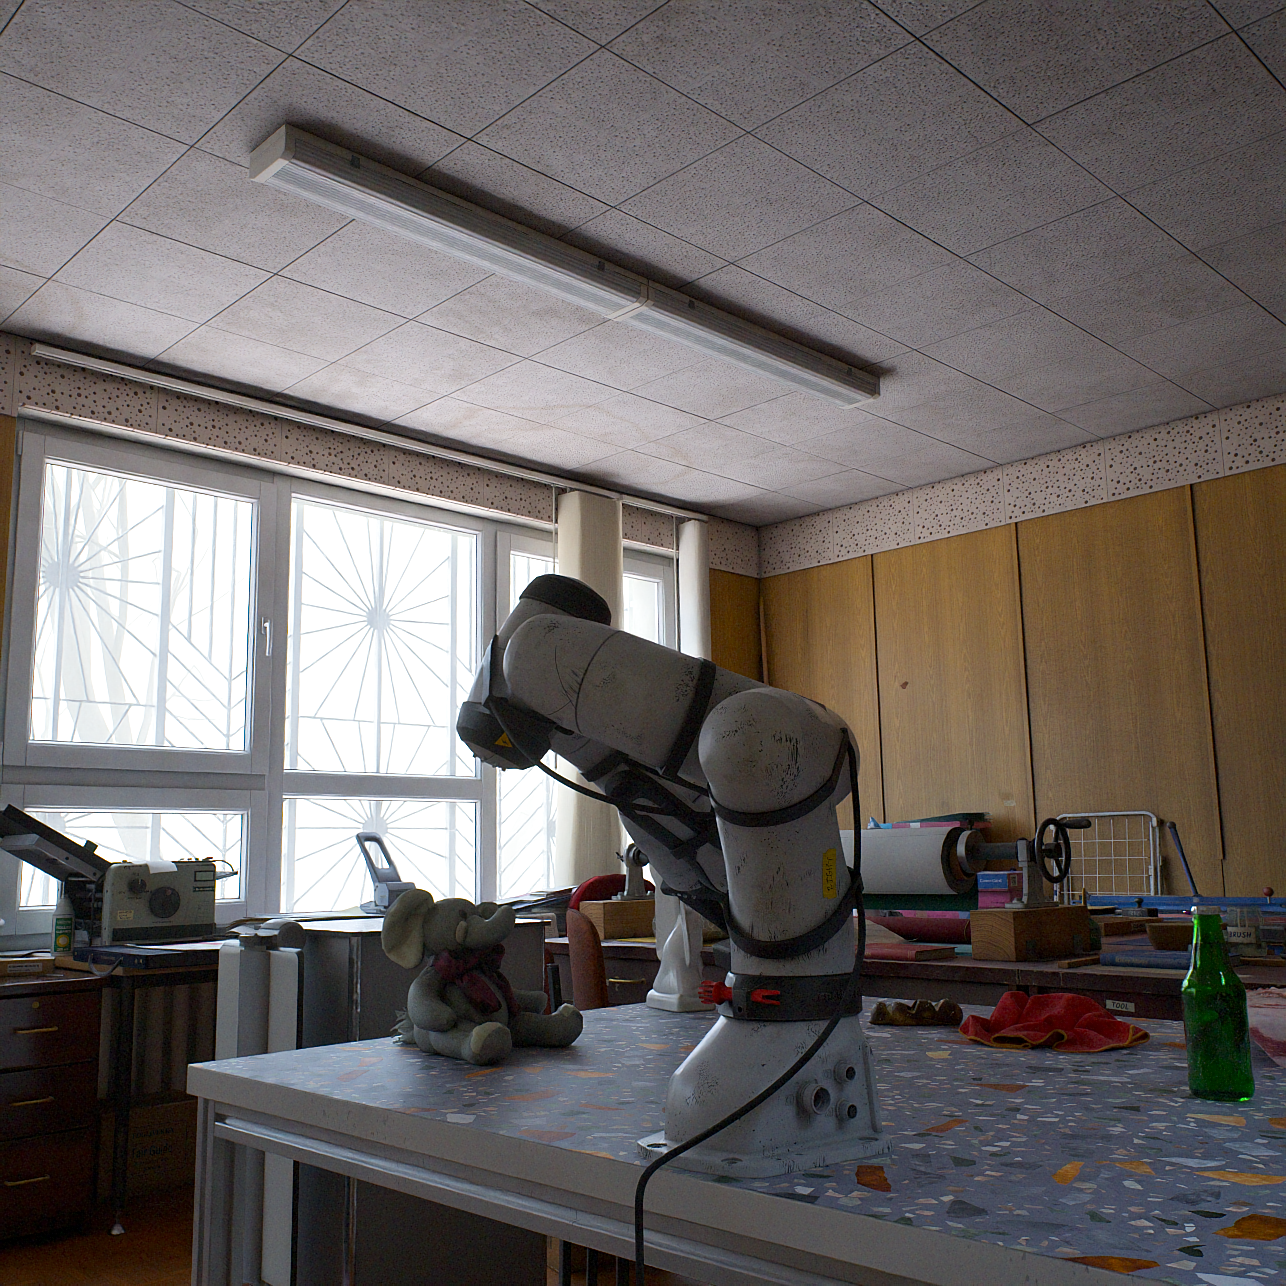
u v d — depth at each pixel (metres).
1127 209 3.608
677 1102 1.030
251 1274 2.211
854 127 3.178
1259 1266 0.735
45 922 4.275
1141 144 3.274
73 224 3.597
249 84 2.961
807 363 4.541
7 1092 3.313
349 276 3.944
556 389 4.922
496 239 3.571
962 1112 1.181
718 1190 0.942
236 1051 2.365
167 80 2.940
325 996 2.332
